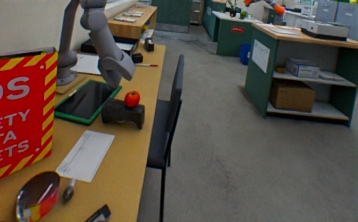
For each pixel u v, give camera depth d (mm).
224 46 3535
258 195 1160
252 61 2281
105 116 650
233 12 3757
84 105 722
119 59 626
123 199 442
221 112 1900
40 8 877
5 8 694
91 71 994
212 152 1424
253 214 1057
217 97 2154
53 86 503
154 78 1010
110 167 513
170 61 2983
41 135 501
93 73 978
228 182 1216
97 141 586
